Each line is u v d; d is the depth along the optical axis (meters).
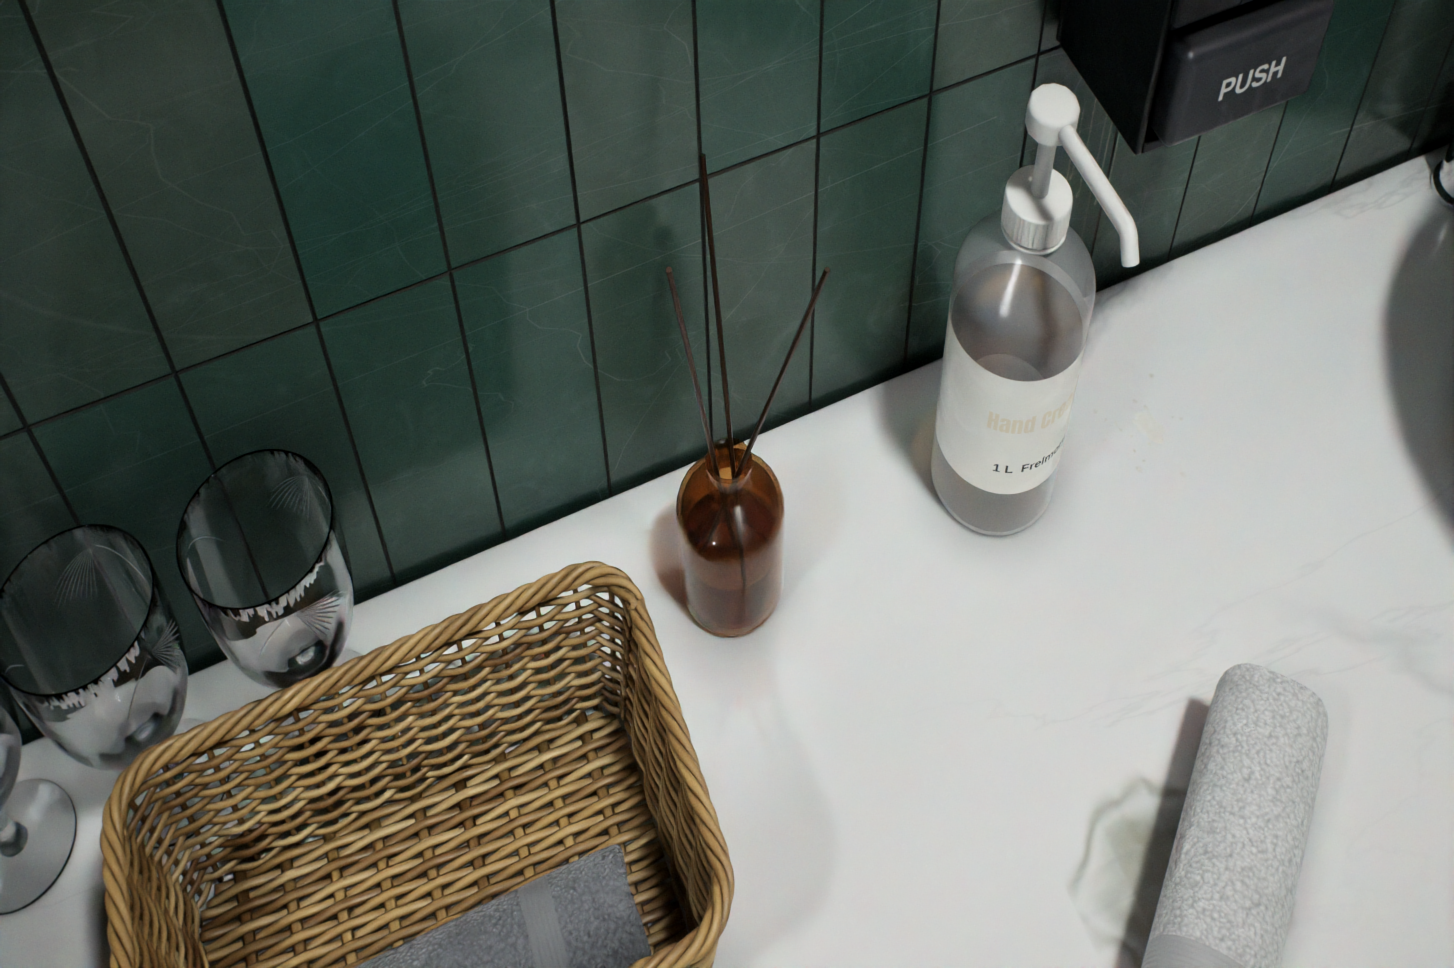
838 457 0.909
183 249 0.654
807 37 0.734
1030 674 0.825
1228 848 0.699
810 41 0.736
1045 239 0.738
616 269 0.780
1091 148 0.889
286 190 0.658
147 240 0.643
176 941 0.707
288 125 0.637
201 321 0.684
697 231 0.788
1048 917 0.749
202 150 0.627
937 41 0.775
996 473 0.831
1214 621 0.842
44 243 0.622
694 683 0.824
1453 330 0.960
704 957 0.661
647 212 0.763
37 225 0.616
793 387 0.912
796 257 0.836
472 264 0.734
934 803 0.783
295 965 0.732
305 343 0.719
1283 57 0.731
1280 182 1.002
